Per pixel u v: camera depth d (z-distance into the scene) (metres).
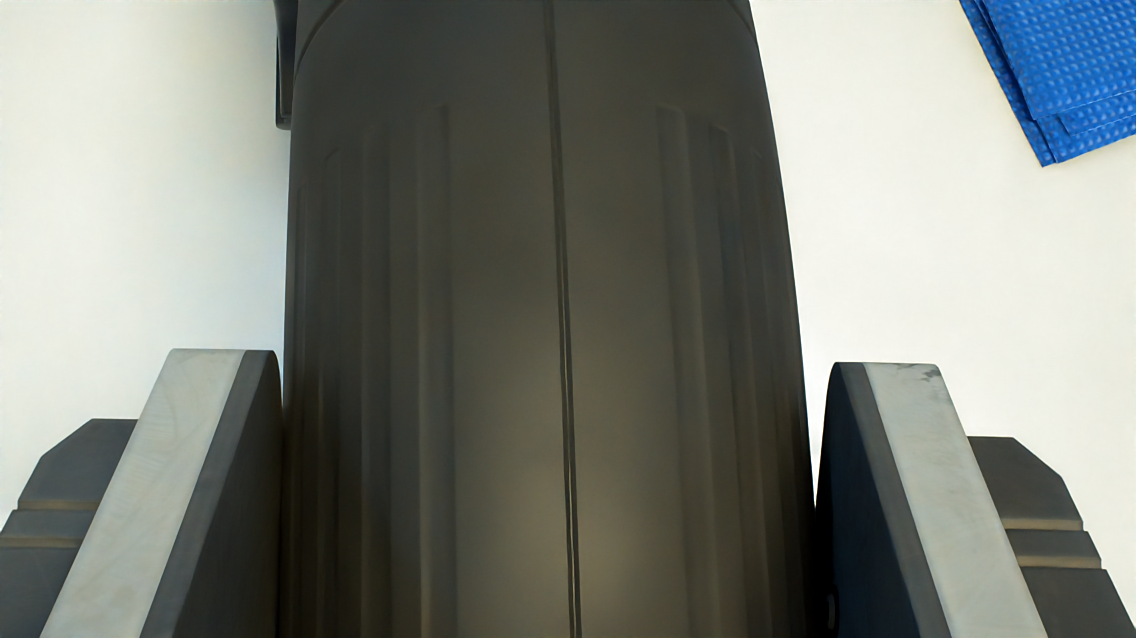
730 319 0.118
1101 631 0.099
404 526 0.111
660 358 0.113
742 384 0.117
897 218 0.259
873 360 0.253
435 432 0.112
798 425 0.122
